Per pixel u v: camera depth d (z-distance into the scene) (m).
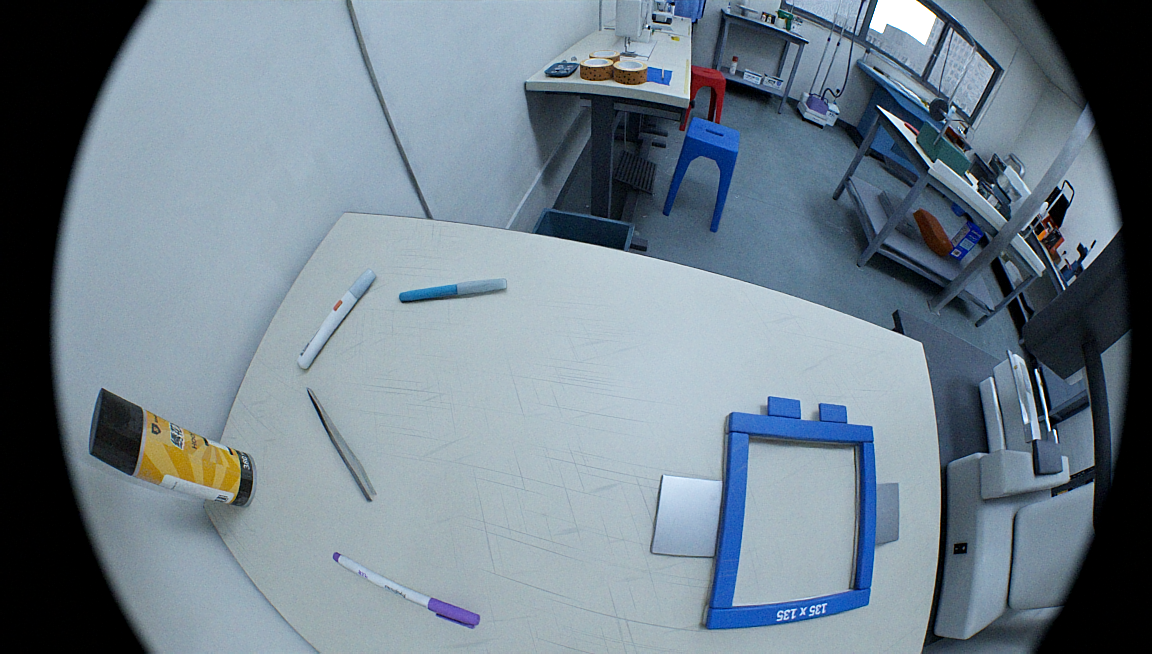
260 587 0.140
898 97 1.567
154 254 0.108
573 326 0.292
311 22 0.197
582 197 1.669
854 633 0.138
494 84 0.718
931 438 0.219
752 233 1.561
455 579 0.186
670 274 0.322
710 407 0.254
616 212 1.609
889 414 0.239
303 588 0.156
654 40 1.204
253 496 0.187
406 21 0.356
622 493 0.223
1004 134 1.144
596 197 1.277
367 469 0.222
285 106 0.231
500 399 0.258
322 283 0.324
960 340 0.429
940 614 0.164
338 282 0.324
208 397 0.204
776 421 0.231
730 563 0.180
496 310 0.301
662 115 0.902
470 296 0.309
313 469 0.215
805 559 0.185
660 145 1.941
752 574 0.185
